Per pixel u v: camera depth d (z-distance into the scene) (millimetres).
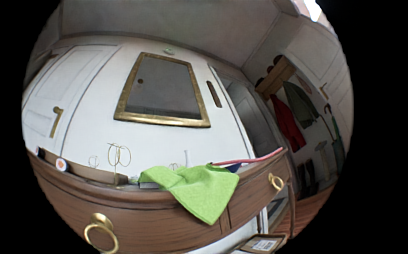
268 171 240
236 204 151
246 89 1795
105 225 50
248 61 1855
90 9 558
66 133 270
